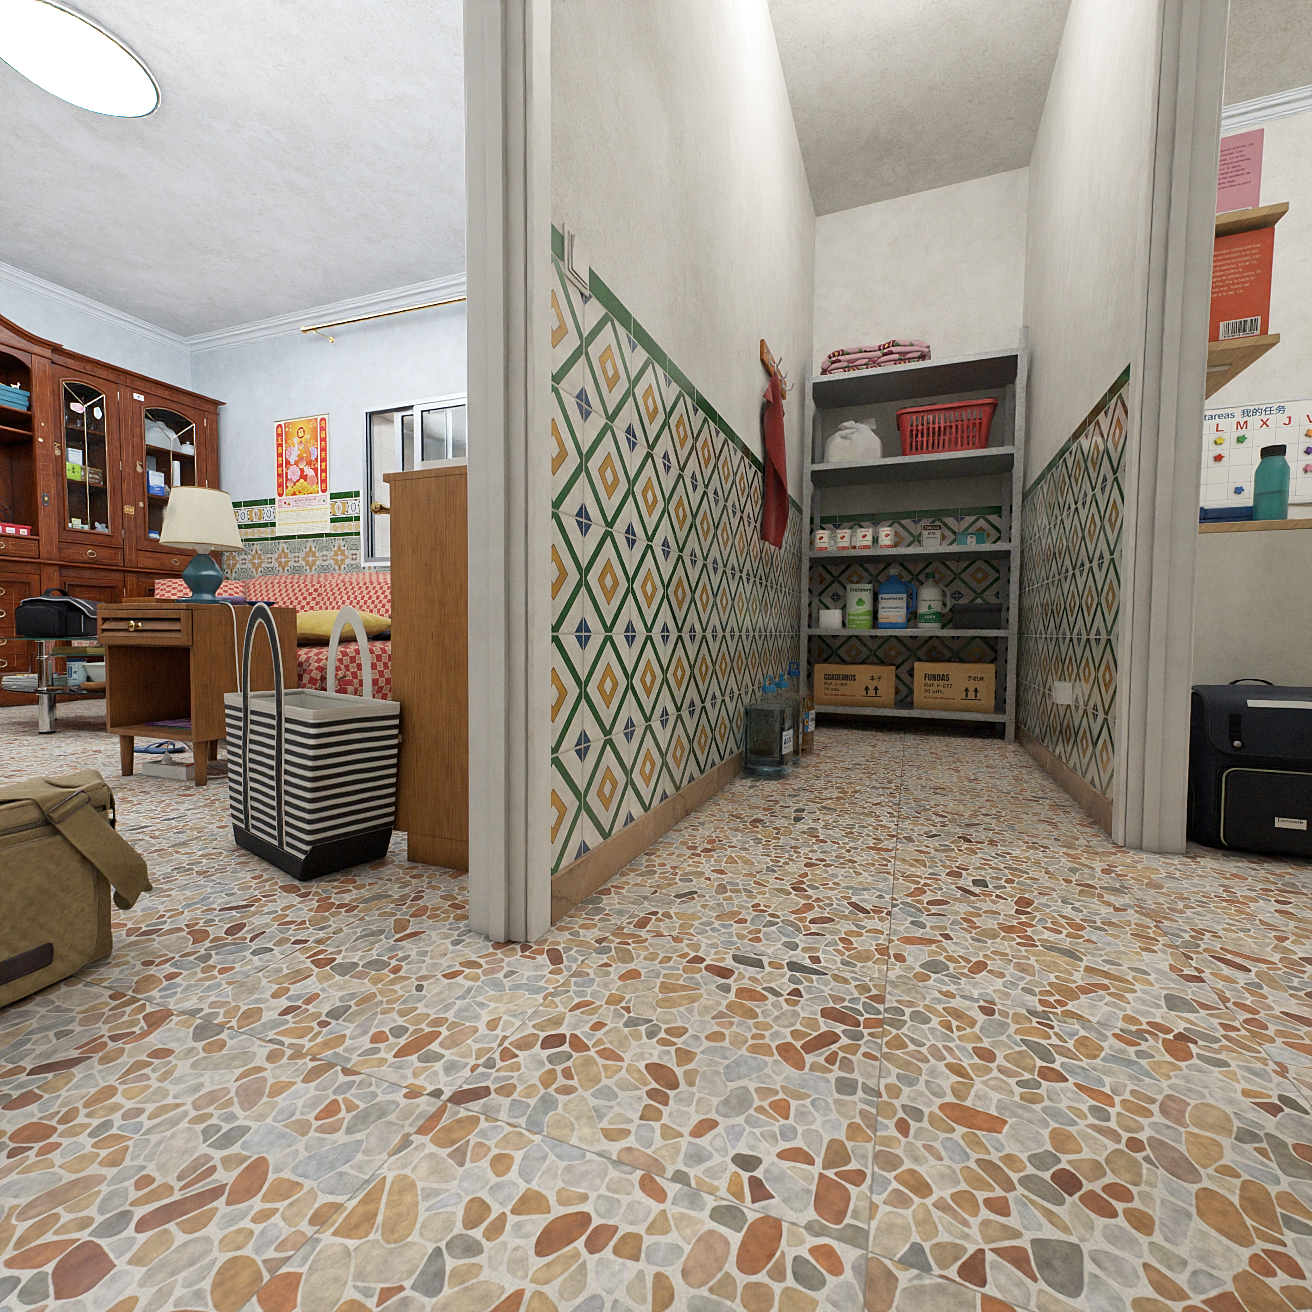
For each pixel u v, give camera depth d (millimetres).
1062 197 2299
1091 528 1772
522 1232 510
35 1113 637
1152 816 1411
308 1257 491
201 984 859
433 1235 508
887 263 3306
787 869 1281
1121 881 1243
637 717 1350
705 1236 508
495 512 950
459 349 4143
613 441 1214
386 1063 704
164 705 2169
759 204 2256
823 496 3462
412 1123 620
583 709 1126
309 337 4620
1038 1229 519
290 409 4715
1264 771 1374
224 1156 583
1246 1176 575
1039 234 2726
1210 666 1592
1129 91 1585
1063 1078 692
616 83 1198
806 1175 565
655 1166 572
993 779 2094
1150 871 1298
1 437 3932
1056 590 2181
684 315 1568
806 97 2678
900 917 1072
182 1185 554
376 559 4455
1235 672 1574
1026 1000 836
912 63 2522
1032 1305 462
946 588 3142
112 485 4267
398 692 1305
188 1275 479
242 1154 585
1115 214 1656
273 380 4768
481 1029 763
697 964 914
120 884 923
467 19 951
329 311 4444
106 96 2625
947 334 3214
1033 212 2896
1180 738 1398
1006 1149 597
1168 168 1375
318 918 1052
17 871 817
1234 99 2704
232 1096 656
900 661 3343
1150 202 1393
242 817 1376
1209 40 1346
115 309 4533
